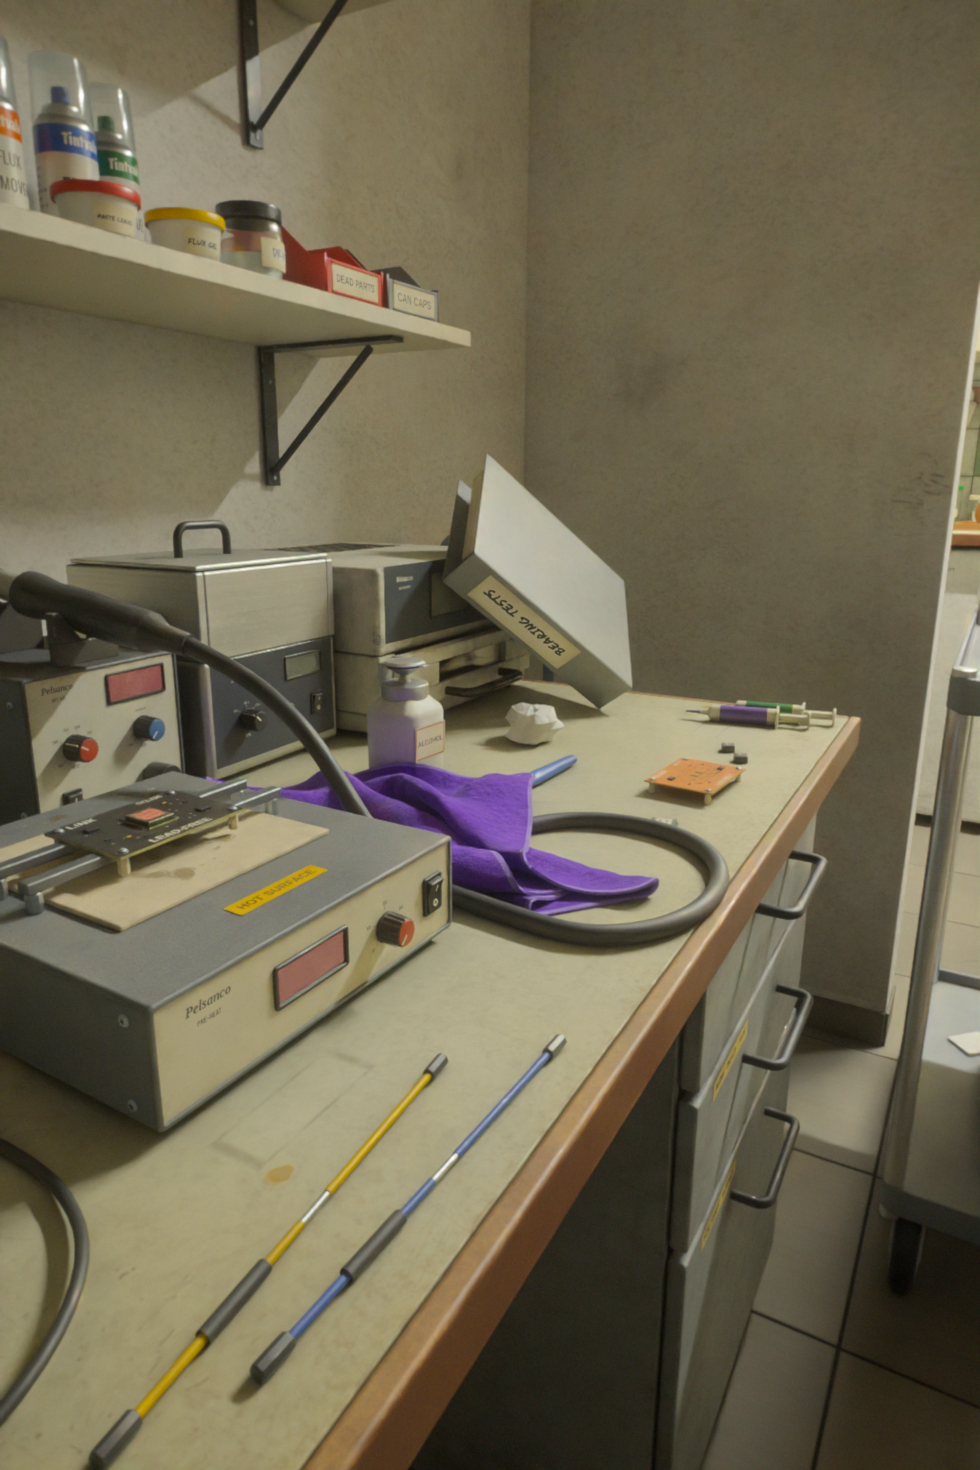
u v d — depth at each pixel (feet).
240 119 3.642
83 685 2.198
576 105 5.426
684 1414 2.709
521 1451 2.911
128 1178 1.150
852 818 5.558
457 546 3.358
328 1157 1.187
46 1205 1.106
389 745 2.614
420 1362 0.914
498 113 5.267
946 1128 4.307
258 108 3.677
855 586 5.262
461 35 4.858
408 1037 1.444
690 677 5.857
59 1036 1.266
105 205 2.405
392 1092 1.314
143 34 3.219
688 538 5.668
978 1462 3.322
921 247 4.749
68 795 2.189
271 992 1.344
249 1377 0.895
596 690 3.469
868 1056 5.673
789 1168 4.744
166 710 2.442
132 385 3.364
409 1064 1.377
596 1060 1.389
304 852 1.629
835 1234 4.328
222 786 1.815
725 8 4.942
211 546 3.796
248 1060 1.321
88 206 2.394
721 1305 3.029
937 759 9.245
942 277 4.733
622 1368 2.632
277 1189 1.133
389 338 3.553
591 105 5.385
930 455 4.936
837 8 4.699
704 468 5.528
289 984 1.378
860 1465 3.311
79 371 3.170
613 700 3.683
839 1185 4.630
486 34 5.060
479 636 3.439
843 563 5.267
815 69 4.803
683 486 5.613
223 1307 0.948
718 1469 3.295
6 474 2.990
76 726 2.194
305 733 1.957
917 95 4.616
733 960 2.486
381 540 4.815
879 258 4.850
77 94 3.035
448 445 5.257
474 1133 1.209
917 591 5.112
